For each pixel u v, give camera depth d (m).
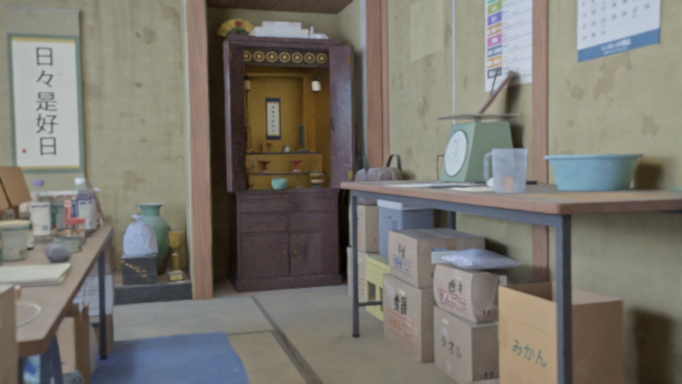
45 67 4.239
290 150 4.581
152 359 2.745
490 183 2.232
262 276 4.180
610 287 2.191
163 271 4.259
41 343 0.990
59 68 4.262
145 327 3.298
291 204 4.218
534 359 1.890
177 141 4.518
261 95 4.627
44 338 0.997
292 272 4.234
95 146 4.372
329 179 4.401
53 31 4.246
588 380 1.804
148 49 4.446
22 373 1.022
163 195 4.504
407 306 2.748
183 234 4.550
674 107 1.908
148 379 2.495
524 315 1.928
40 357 1.522
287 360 2.704
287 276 4.229
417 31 3.688
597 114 2.230
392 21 4.061
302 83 4.708
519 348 1.957
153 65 4.458
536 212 1.574
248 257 4.151
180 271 4.047
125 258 3.891
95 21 4.348
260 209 4.162
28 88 4.216
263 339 3.031
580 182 1.902
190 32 3.878
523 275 2.698
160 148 4.488
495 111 2.880
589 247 2.289
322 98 4.519
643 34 2.014
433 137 3.516
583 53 2.286
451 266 2.523
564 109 2.404
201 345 2.938
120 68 4.400
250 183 4.194
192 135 3.900
